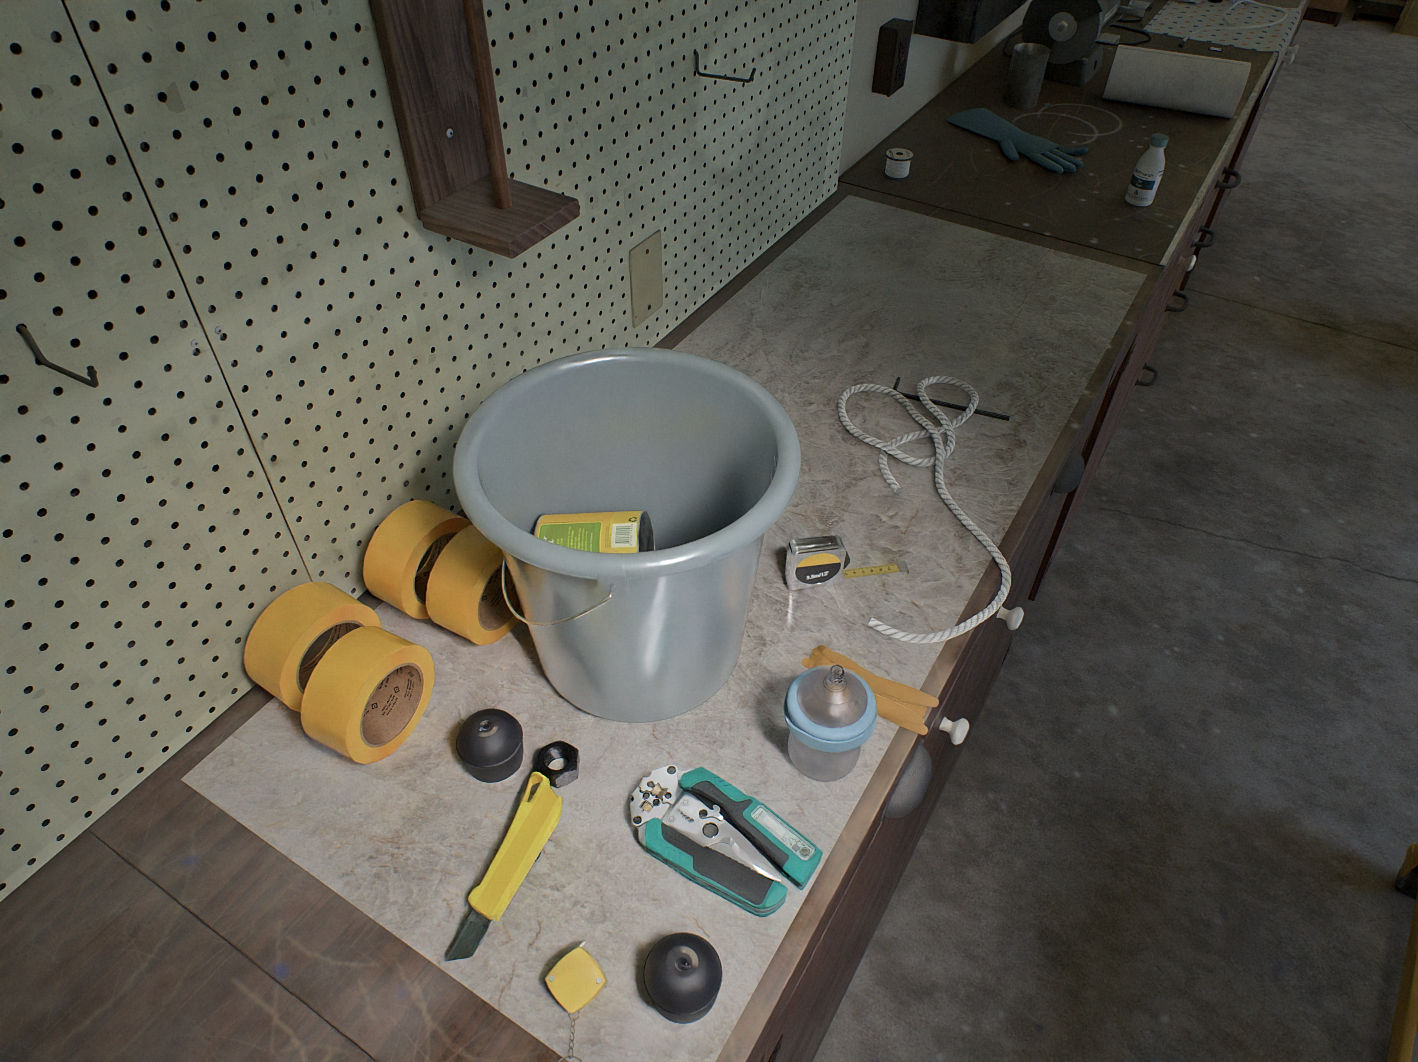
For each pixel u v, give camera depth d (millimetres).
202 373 745
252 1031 705
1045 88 2117
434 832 818
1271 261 3414
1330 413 2767
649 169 1177
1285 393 2836
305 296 802
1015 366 1334
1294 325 3108
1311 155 4089
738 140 1343
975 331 1397
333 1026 709
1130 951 1648
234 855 803
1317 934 1673
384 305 883
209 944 750
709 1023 711
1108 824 1820
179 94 649
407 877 789
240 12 663
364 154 799
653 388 891
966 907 1700
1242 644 2142
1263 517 2445
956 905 1703
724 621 820
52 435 662
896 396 1267
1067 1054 1529
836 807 840
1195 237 2301
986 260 1550
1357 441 2675
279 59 702
